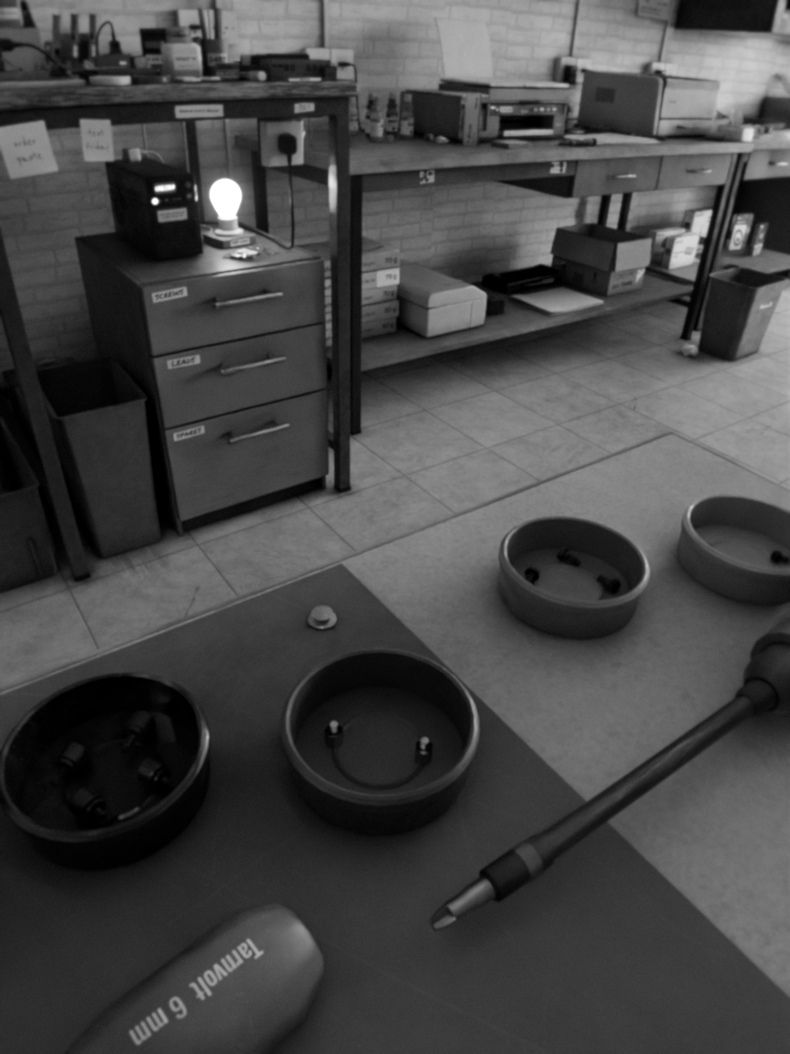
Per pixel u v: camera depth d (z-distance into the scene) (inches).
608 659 12.12
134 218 59.97
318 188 92.47
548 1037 7.32
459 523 15.39
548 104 84.83
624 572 13.70
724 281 103.70
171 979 6.63
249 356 60.92
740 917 8.48
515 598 12.78
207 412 61.25
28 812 9.15
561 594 13.27
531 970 7.89
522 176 79.94
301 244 86.84
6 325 47.96
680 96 93.71
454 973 7.85
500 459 80.71
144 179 55.04
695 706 11.29
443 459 80.34
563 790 9.88
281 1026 6.77
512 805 9.67
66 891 8.47
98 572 62.19
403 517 70.55
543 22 98.84
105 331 66.36
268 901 8.48
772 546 14.72
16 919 8.15
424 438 84.37
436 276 92.65
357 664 10.87
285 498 72.51
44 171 44.44
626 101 95.77
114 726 10.38
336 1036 7.29
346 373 66.75
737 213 146.29
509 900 8.56
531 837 8.36
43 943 7.94
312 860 8.93
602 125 98.02
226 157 83.84
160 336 55.53
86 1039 6.34
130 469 60.35
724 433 87.95
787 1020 7.43
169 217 57.00
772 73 132.28
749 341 108.18
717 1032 7.35
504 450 82.49
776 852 9.20
